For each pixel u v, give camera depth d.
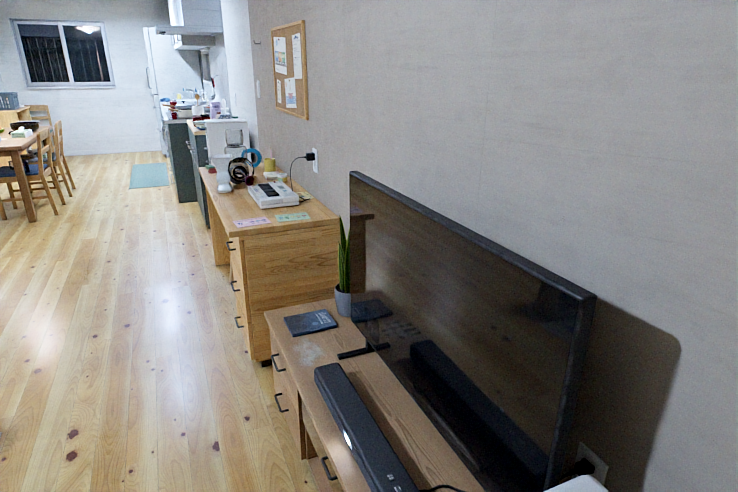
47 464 1.719
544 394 0.801
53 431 1.872
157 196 5.147
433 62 1.264
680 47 0.673
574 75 0.849
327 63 2.018
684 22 0.664
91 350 2.398
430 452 1.202
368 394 1.411
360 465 1.127
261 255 2.054
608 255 0.836
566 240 0.922
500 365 0.905
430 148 1.341
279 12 2.605
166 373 2.225
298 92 2.438
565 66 0.865
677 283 0.727
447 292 1.049
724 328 0.672
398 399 1.390
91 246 3.746
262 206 2.246
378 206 1.332
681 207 0.705
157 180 5.824
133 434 1.860
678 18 0.670
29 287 3.061
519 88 0.981
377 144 1.666
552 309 0.755
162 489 1.621
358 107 1.776
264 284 2.107
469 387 1.020
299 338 1.695
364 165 1.802
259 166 3.191
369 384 1.455
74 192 5.285
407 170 1.487
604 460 0.912
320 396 1.401
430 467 1.157
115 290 3.028
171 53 6.794
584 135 0.847
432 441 1.237
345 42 1.803
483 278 0.916
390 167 1.596
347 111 1.884
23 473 1.681
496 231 1.119
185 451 1.780
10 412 1.972
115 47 7.093
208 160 3.847
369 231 1.420
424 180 1.398
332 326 1.756
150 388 2.122
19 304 2.847
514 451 0.903
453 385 1.083
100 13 6.882
